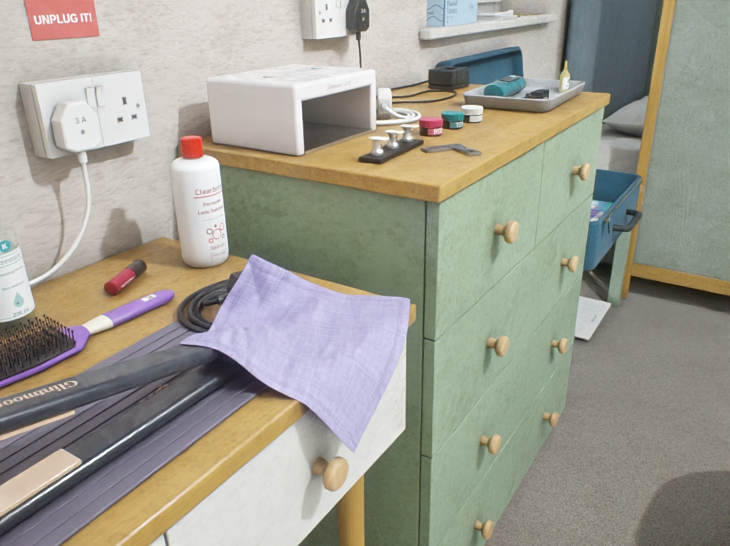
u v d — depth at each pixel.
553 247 1.214
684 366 1.964
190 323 0.683
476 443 1.060
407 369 0.864
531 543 1.349
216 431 0.530
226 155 0.894
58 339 0.623
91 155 0.835
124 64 0.848
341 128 1.003
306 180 0.845
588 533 1.372
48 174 0.790
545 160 1.058
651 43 3.428
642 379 1.902
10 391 0.587
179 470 0.487
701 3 1.940
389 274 0.824
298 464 0.602
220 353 0.566
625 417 1.737
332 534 1.090
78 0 0.775
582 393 1.841
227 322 0.684
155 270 0.837
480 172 0.816
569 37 2.328
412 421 0.893
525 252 1.070
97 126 0.769
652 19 3.282
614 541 1.351
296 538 0.628
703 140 2.067
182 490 0.468
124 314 0.702
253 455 0.529
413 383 0.867
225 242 0.848
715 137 2.045
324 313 0.709
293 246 0.901
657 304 2.346
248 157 0.872
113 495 0.459
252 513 0.555
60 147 0.749
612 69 2.786
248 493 0.544
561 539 1.358
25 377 0.608
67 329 0.640
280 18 1.080
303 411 0.580
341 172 0.793
